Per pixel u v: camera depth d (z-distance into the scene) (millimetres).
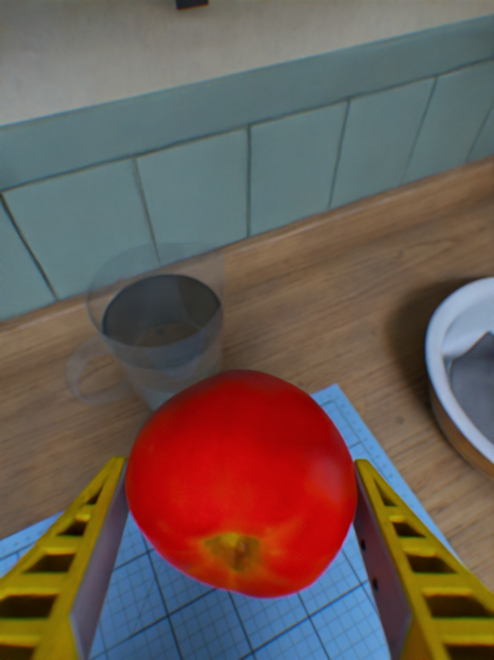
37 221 368
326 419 116
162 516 101
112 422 435
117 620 334
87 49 300
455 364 430
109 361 478
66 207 371
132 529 373
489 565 358
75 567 92
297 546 101
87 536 100
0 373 455
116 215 399
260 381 115
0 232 361
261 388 111
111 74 318
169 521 100
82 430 430
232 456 97
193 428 101
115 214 398
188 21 314
